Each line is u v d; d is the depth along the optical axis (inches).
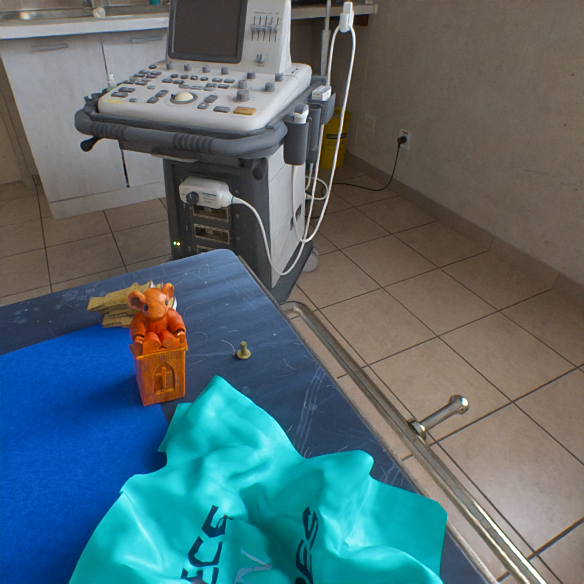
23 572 10.16
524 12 59.99
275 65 43.63
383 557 8.89
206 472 10.36
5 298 65.17
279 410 13.84
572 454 44.77
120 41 72.57
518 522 39.41
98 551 8.89
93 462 12.35
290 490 9.99
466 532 38.74
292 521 10.10
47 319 17.32
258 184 47.29
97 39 71.11
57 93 72.76
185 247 57.13
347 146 104.40
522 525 39.20
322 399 14.18
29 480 11.93
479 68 68.19
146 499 10.04
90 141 42.61
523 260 69.46
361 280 68.42
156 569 9.02
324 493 9.31
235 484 11.07
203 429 12.07
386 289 66.56
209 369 15.21
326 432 13.21
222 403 12.67
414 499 10.57
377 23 85.30
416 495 10.59
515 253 70.43
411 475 13.66
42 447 12.73
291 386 14.61
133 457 12.47
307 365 15.34
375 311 62.51
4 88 83.93
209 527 9.61
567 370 53.62
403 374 53.20
